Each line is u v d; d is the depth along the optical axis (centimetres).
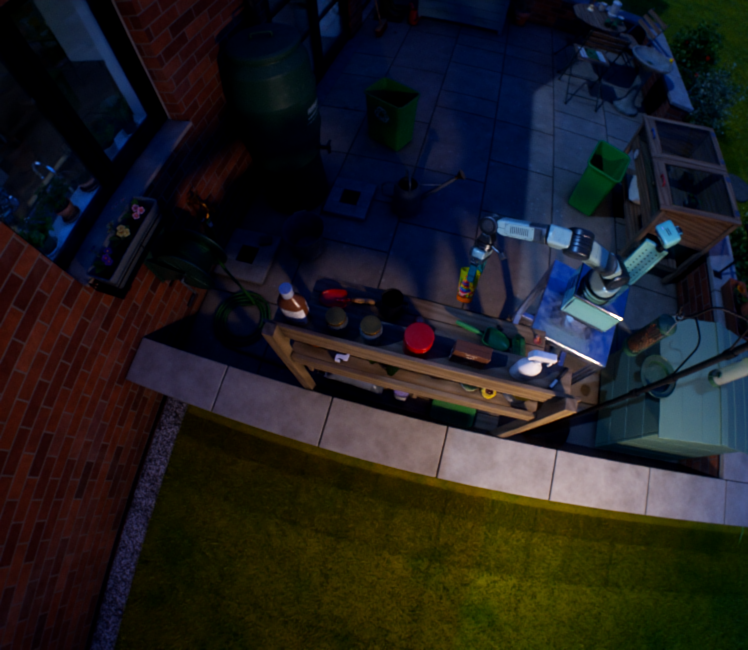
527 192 312.5
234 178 262.0
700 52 358.8
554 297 187.6
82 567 169.5
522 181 317.0
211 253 200.9
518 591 206.9
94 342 165.6
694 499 178.0
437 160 321.5
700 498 178.2
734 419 161.2
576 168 328.2
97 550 182.5
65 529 156.2
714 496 178.3
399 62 379.9
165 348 202.0
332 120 337.8
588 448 234.2
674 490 180.3
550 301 186.7
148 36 140.2
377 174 312.6
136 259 159.4
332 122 336.7
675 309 276.4
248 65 178.4
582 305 164.8
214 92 205.0
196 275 197.8
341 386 216.5
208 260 199.7
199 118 200.5
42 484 140.2
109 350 177.8
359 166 315.5
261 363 249.5
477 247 144.8
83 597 170.1
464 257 284.7
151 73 159.9
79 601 166.6
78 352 155.7
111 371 182.0
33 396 131.8
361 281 274.1
